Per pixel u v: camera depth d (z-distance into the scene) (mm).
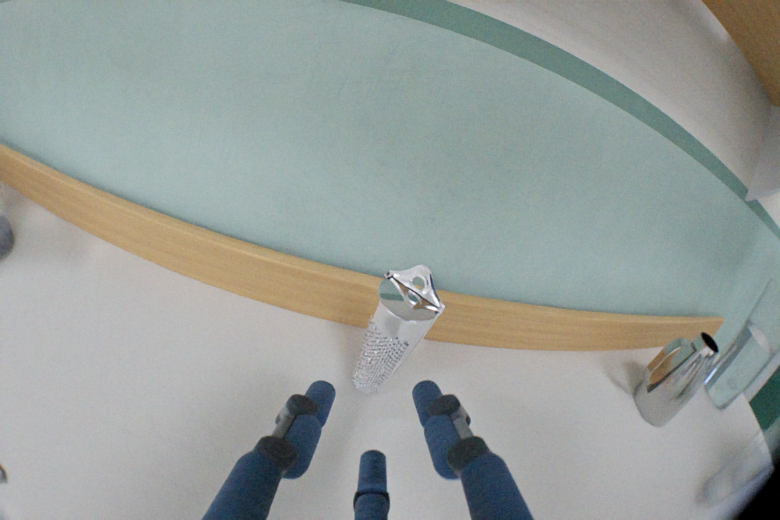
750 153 235
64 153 307
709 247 304
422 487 166
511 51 243
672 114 242
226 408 196
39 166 283
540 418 234
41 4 227
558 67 243
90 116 286
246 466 70
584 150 270
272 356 258
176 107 279
